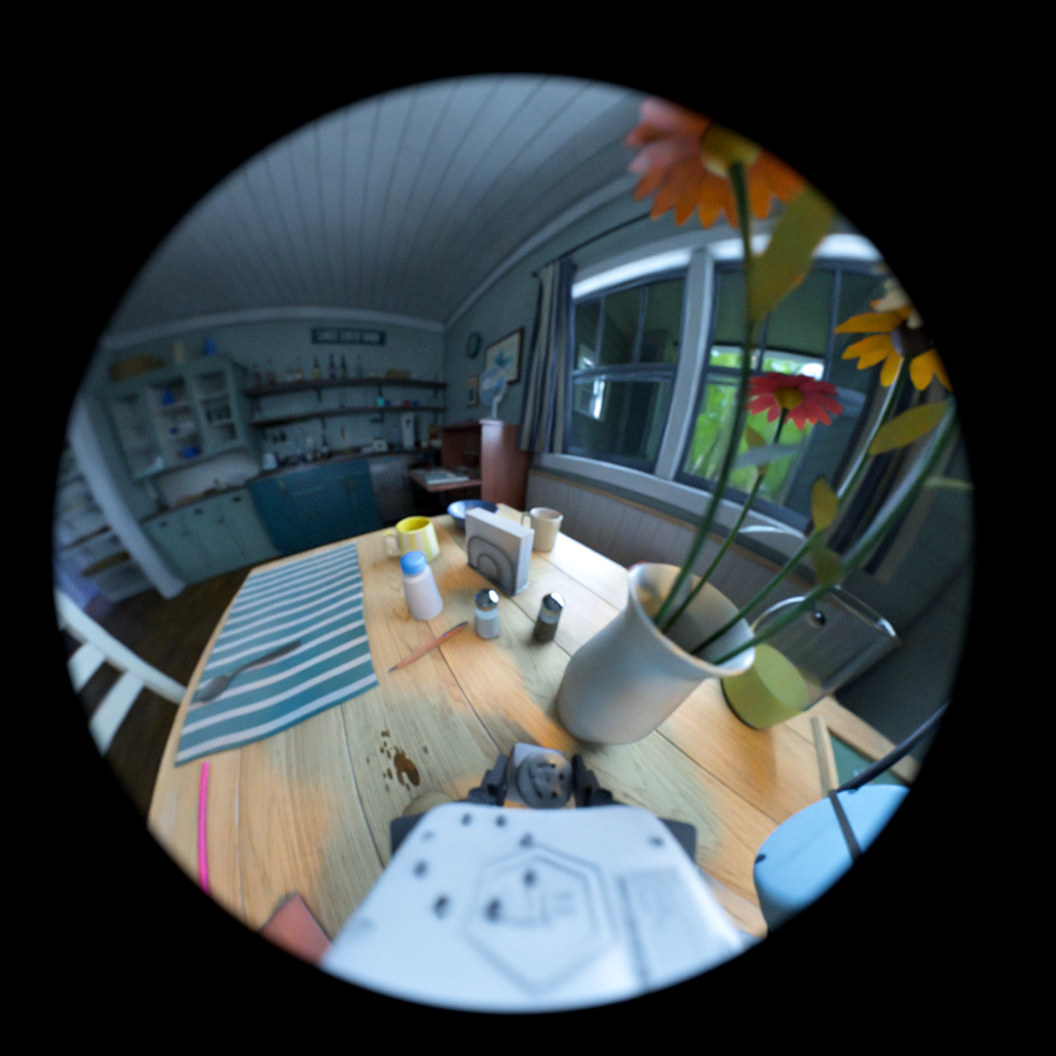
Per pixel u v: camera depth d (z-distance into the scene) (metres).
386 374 1.673
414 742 0.137
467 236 0.544
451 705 0.180
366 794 0.082
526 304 0.875
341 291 0.757
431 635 0.261
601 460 0.991
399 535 0.373
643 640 0.086
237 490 0.883
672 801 0.081
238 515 0.956
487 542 0.338
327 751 0.101
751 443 0.062
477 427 1.305
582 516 1.112
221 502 0.798
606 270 0.458
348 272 0.594
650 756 0.126
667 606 0.072
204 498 0.654
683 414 0.567
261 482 0.985
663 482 0.719
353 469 1.562
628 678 0.095
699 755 0.111
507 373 1.236
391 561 0.405
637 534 0.867
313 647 0.194
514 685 0.210
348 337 1.179
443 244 0.586
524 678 0.219
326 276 0.539
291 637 0.193
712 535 0.577
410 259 0.663
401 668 0.208
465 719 0.168
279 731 0.092
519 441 1.216
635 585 0.118
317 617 0.238
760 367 0.302
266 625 0.191
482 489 1.218
